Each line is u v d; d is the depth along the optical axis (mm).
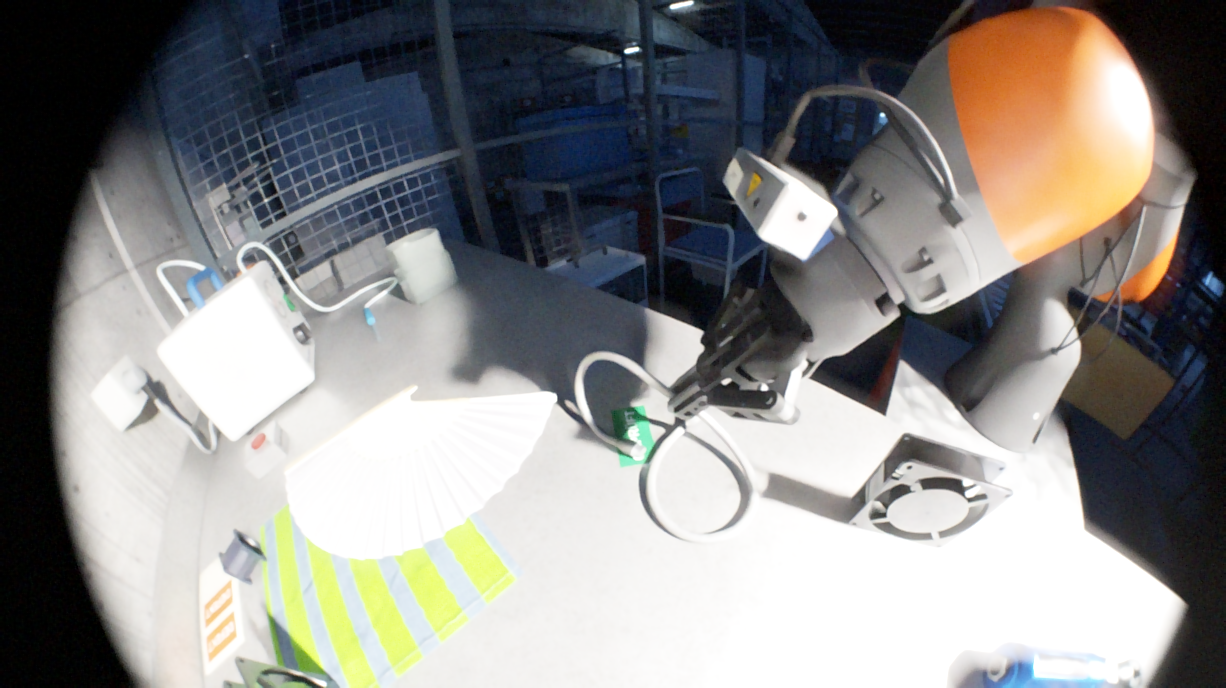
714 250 1592
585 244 1832
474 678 153
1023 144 61
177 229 304
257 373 306
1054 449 333
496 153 5165
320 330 546
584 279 1191
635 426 309
